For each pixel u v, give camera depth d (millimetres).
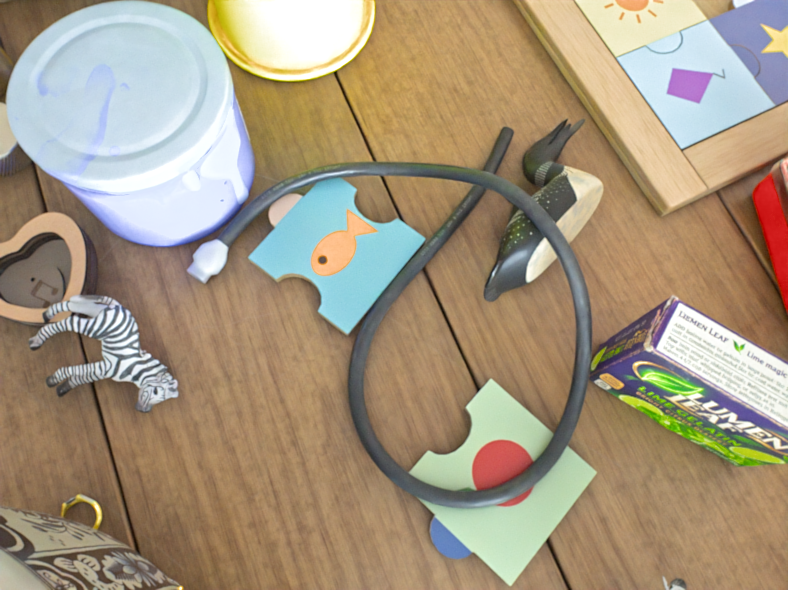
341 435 302
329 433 302
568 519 295
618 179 355
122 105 266
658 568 290
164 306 318
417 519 291
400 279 320
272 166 347
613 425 310
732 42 376
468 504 281
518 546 283
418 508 293
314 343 316
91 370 285
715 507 300
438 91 369
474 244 338
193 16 377
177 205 290
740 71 370
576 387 296
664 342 249
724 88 365
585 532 293
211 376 308
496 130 362
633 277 336
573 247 340
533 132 363
